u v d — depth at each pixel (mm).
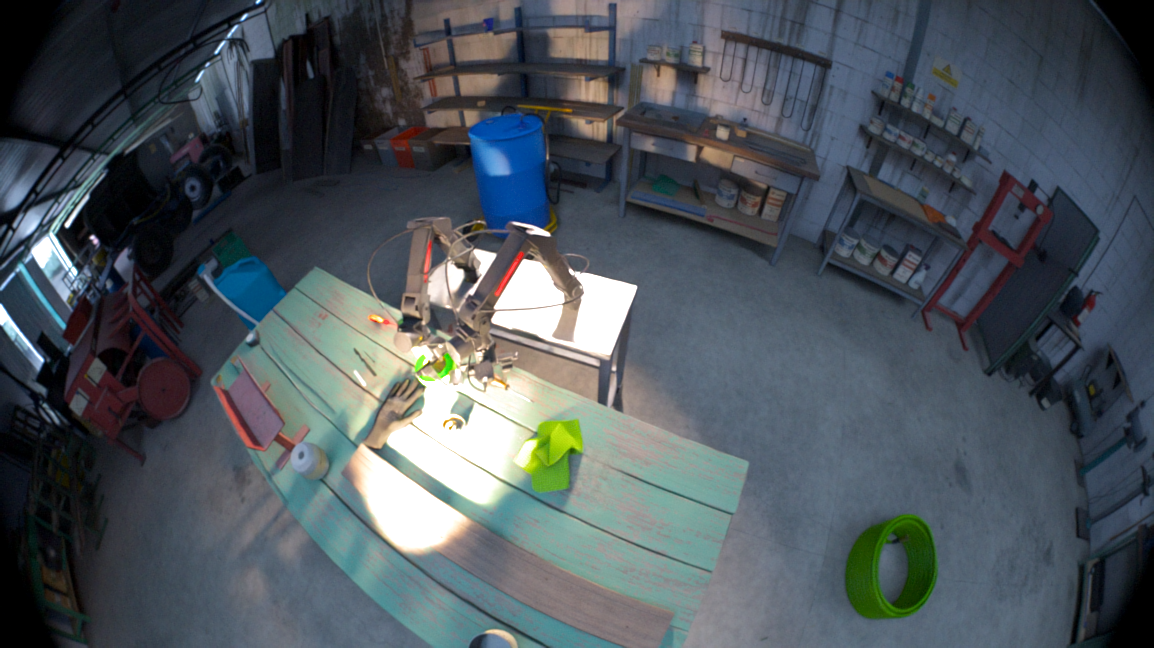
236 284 1671
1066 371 1343
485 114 3332
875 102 1636
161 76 2331
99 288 2120
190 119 7166
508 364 968
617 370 1690
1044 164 835
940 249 2006
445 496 807
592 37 2311
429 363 965
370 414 949
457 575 679
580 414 963
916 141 1546
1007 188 1094
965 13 664
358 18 2733
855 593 1009
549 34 2410
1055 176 786
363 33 2905
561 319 1191
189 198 3725
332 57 3334
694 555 709
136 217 2218
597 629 589
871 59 1429
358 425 923
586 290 1276
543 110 2596
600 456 884
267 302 1922
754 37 1776
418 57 3010
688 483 829
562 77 2705
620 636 576
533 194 2323
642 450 892
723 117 2386
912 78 1316
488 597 649
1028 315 1274
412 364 1071
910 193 1913
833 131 1991
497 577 664
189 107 6807
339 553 673
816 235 2683
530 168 2165
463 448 895
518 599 633
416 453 879
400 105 3653
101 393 812
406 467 851
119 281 2794
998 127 1033
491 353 929
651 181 2936
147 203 2434
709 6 1754
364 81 3523
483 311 811
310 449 767
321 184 3794
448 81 3152
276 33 3159
